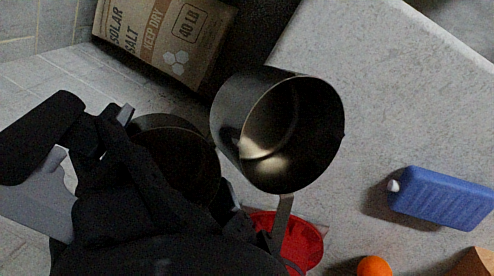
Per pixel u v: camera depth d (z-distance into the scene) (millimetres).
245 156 217
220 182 193
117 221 75
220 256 57
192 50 1124
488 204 419
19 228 591
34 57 1049
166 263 52
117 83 1187
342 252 592
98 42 1371
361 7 355
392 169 465
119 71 1265
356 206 521
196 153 196
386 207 507
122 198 85
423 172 429
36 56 1065
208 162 194
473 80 367
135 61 1406
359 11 358
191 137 190
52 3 1010
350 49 385
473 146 413
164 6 1031
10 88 875
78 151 113
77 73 1105
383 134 437
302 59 407
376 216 523
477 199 419
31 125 75
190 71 1192
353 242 570
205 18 1060
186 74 1200
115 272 51
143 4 1036
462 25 1036
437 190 426
